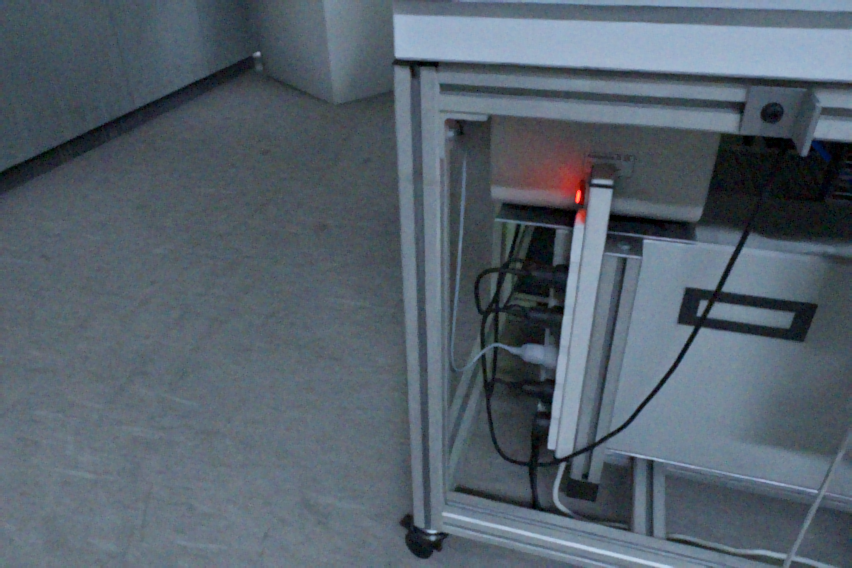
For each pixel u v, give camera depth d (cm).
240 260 181.1
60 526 107.5
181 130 276.3
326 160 243.5
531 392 91.5
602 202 71.8
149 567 100.7
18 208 213.4
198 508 110.0
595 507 108.4
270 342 148.8
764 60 48.3
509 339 147.8
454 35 54.1
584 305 79.7
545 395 90.5
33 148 224.9
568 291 79.4
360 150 251.6
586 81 54.6
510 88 58.1
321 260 180.1
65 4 229.2
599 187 70.8
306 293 166.0
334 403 131.1
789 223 81.5
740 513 106.7
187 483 114.6
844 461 87.8
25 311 161.8
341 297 164.1
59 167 243.4
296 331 152.2
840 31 46.0
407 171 64.2
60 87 232.1
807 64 47.7
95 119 249.8
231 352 146.0
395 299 162.8
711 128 53.7
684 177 73.2
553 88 55.7
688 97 52.9
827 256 74.4
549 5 50.7
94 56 245.0
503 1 49.8
